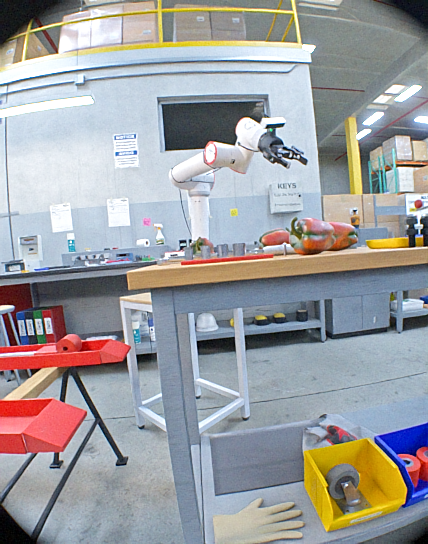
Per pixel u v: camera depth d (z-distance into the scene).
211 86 2.823
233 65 2.825
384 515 0.639
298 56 2.856
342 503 0.700
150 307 1.232
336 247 0.677
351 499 0.688
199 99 2.894
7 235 2.733
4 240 2.733
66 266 2.478
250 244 2.978
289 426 1.102
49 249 2.795
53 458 1.174
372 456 0.774
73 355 1.010
